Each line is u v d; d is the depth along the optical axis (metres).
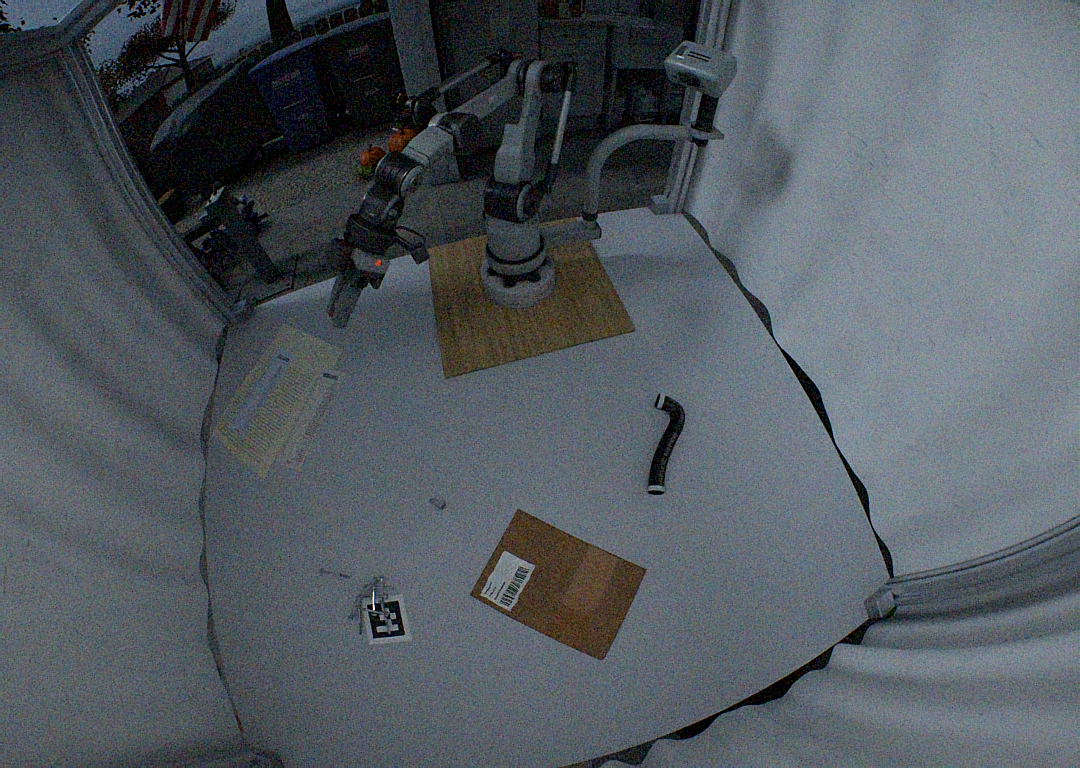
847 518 0.529
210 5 0.646
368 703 0.397
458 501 0.557
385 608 0.473
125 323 0.387
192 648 0.345
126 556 0.285
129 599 0.249
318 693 0.393
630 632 0.465
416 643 0.451
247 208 1.528
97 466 0.275
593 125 2.544
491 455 0.593
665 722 0.396
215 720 0.276
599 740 0.386
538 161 2.293
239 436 0.596
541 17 1.768
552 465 0.586
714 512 0.547
